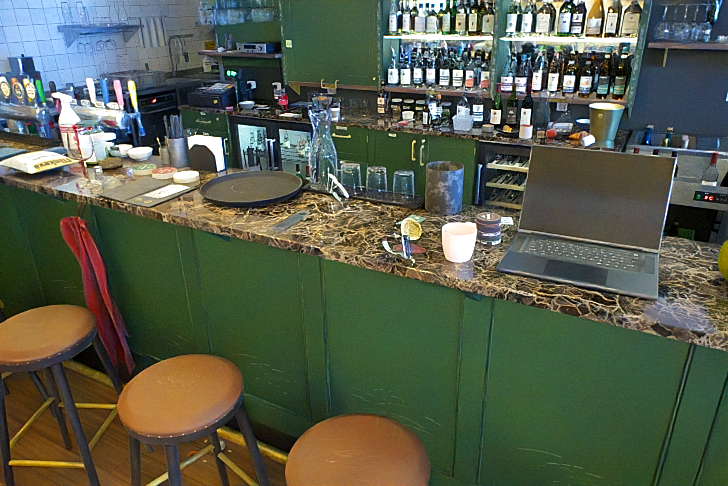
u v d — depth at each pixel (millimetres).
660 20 3491
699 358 1357
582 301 1209
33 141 2687
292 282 1958
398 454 1357
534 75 3878
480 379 1705
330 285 1874
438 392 1817
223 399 1562
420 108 4346
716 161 3155
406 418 1933
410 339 1791
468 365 1708
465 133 3777
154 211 1781
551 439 1668
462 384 1747
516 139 3600
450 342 1717
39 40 5557
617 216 1430
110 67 6300
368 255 1444
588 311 1188
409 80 4347
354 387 2003
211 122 4874
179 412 1511
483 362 1676
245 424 1673
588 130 3789
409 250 1466
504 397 1695
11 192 2653
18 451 2407
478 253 1443
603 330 1459
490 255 1430
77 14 5850
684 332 1106
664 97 3636
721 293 1229
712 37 3394
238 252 2037
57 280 2762
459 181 1670
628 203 1419
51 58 5694
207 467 2304
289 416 2242
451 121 4145
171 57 6917
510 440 1745
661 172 1386
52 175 2171
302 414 2207
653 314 1155
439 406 1837
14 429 2532
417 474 1303
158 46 6718
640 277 1281
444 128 3932
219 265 2116
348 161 4324
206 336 2315
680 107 3613
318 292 1904
